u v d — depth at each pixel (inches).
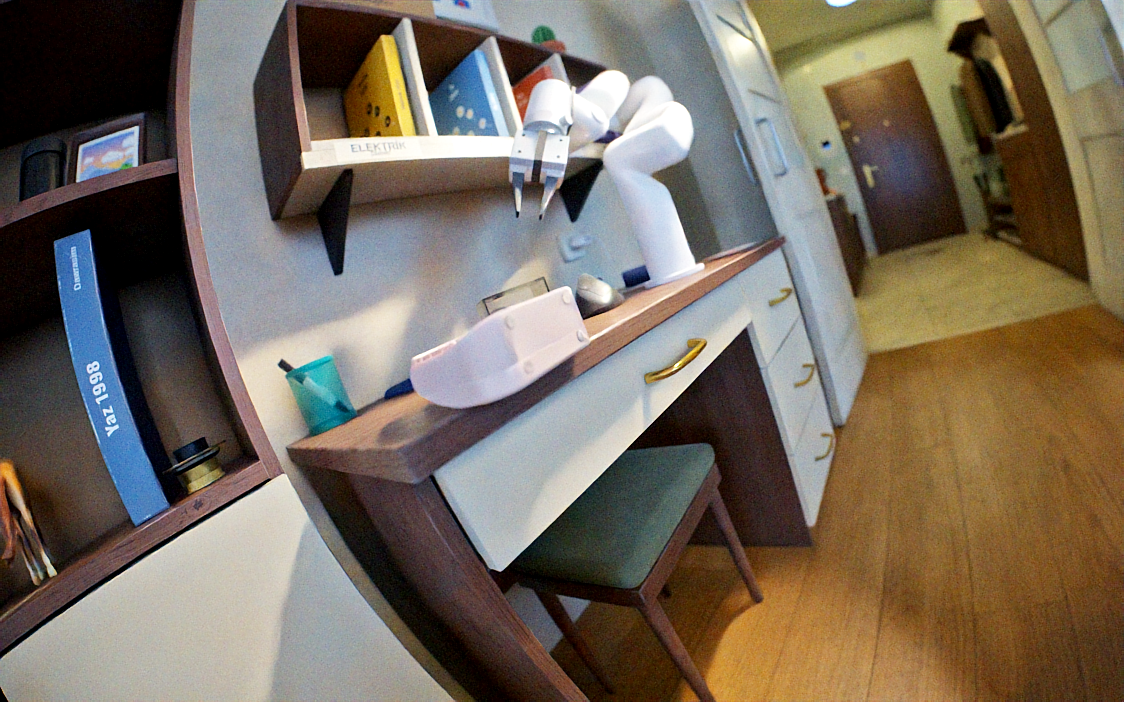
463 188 35.33
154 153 12.09
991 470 38.01
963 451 43.25
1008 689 16.79
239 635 7.26
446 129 32.40
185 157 8.75
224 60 16.08
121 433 6.38
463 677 20.36
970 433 45.71
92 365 5.63
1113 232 46.99
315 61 20.58
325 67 21.89
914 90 160.59
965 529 32.55
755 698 24.70
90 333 5.65
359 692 10.03
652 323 20.35
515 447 13.24
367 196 26.26
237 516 8.90
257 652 7.53
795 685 24.75
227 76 16.58
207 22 13.94
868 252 194.61
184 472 8.63
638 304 22.96
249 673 6.87
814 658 26.60
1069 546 24.26
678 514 25.47
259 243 19.79
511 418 12.43
